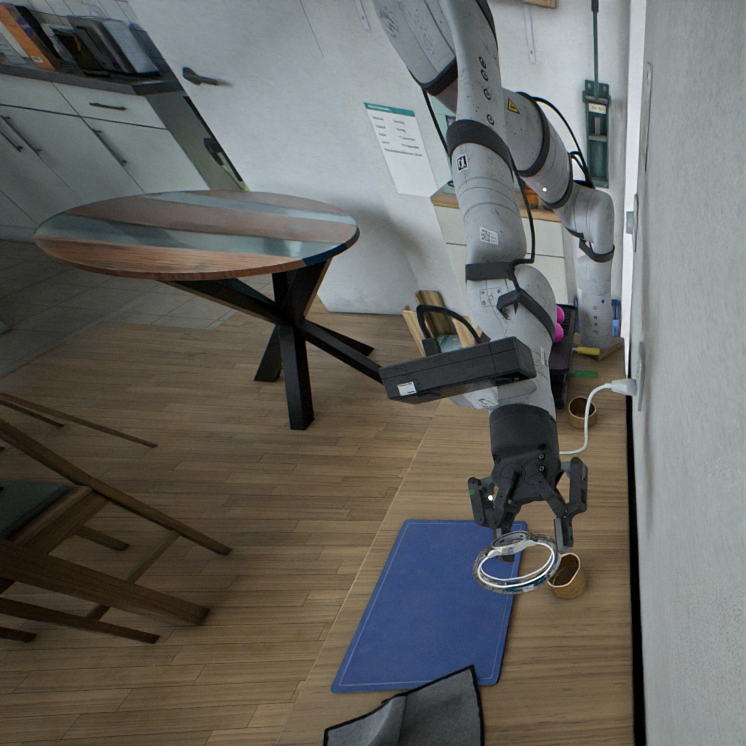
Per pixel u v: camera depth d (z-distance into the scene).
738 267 0.140
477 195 0.373
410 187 1.725
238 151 1.779
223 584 1.297
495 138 0.376
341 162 1.868
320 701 0.435
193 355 2.003
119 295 2.243
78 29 1.849
